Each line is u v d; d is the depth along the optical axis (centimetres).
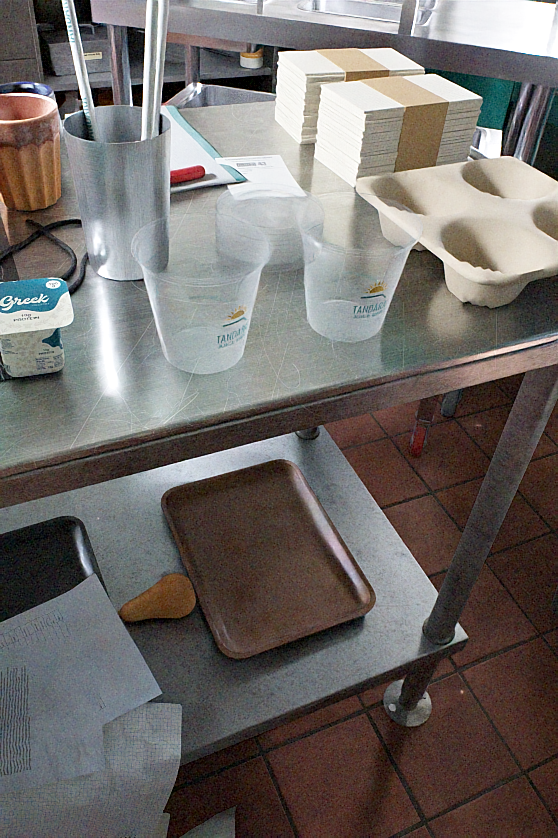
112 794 89.5
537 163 238.8
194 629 106.3
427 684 117.7
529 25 137.5
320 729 122.0
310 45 130.3
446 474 170.1
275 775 115.6
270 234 68.2
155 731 93.7
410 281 63.1
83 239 65.4
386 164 77.6
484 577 147.9
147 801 93.2
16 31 201.6
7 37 201.7
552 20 142.6
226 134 87.4
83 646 102.4
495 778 117.0
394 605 111.5
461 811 112.9
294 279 62.2
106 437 46.0
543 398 72.6
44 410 47.6
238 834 108.5
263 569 114.9
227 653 101.3
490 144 156.4
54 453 44.7
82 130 57.0
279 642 103.1
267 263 64.0
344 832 109.6
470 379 57.7
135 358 52.4
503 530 158.0
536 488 168.4
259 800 112.5
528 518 161.1
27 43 204.9
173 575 106.1
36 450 44.7
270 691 99.7
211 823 106.4
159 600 103.9
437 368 54.9
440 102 75.3
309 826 110.0
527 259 61.5
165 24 52.5
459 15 140.0
